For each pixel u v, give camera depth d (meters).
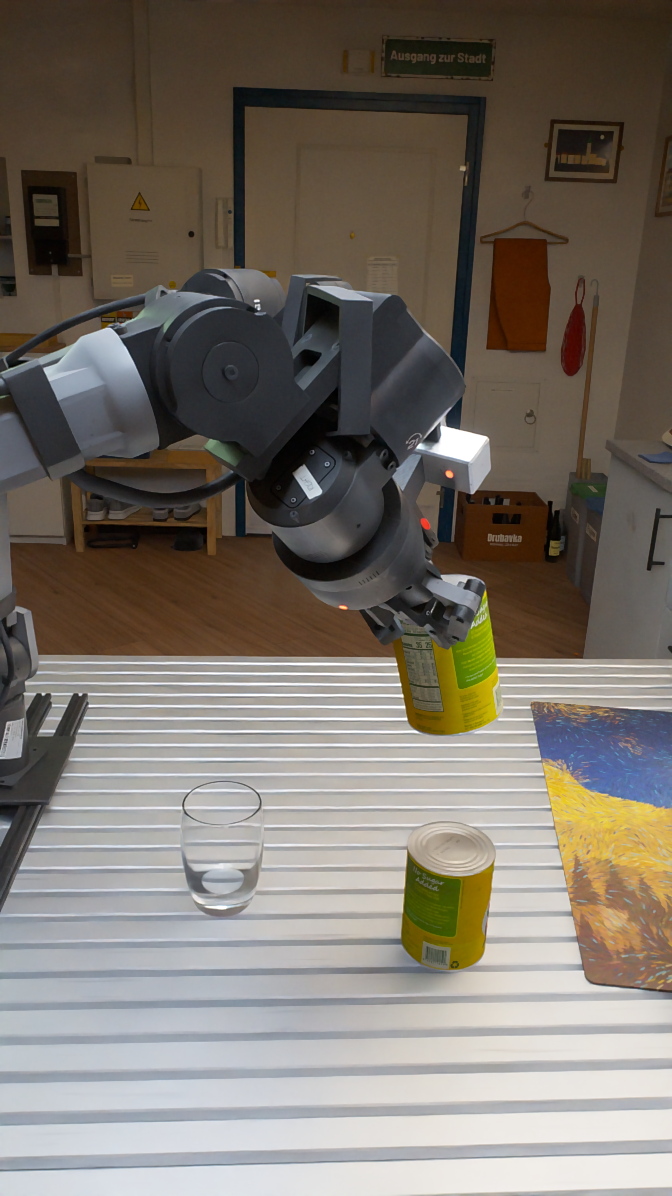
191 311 0.376
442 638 0.605
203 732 1.166
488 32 3.984
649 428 4.123
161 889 0.875
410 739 1.162
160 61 4.004
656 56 4.025
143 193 4.068
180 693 1.262
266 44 3.988
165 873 0.897
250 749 1.126
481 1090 0.674
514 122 4.108
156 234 4.128
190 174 4.045
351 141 4.114
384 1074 0.696
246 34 3.973
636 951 0.811
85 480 0.391
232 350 0.380
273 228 4.236
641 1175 0.615
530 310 4.343
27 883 0.876
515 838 0.970
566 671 1.371
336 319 0.438
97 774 1.062
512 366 4.482
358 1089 0.671
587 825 0.991
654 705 1.274
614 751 1.144
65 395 0.368
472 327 4.415
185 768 1.080
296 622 3.668
